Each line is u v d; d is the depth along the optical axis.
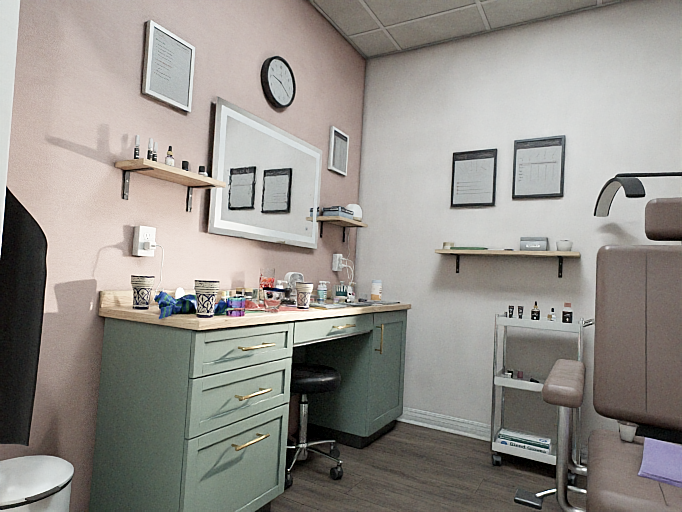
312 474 2.137
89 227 1.553
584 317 2.539
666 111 2.413
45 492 1.147
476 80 2.928
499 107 2.845
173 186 1.854
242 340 1.552
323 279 2.906
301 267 2.683
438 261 2.978
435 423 2.908
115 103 1.625
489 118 2.871
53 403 1.468
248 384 1.586
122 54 1.645
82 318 1.541
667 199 1.411
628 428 1.185
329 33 2.889
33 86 1.392
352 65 3.169
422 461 2.362
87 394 1.564
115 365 1.536
